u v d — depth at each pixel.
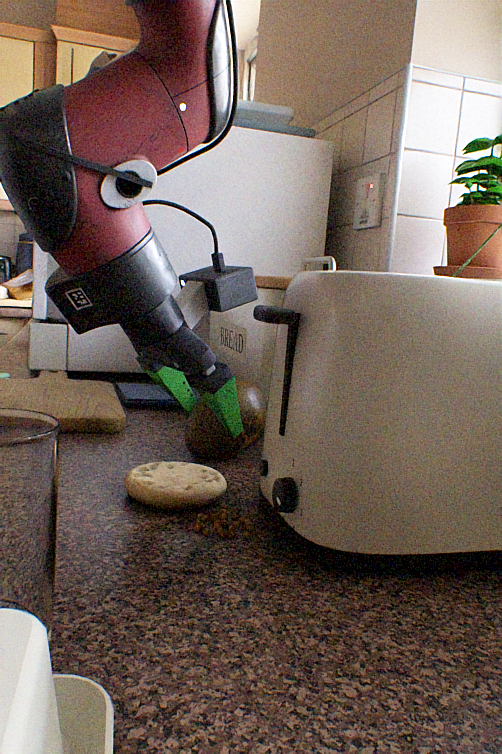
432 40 0.930
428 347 0.362
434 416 0.369
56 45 2.798
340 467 0.373
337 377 0.370
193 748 0.230
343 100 1.160
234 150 1.023
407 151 0.941
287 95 1.478
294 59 1.437
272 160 1.043
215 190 1.025
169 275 0.517
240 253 1.056
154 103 0.449
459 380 0.369
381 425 0.365
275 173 1.049
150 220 1.004
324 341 0.379
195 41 0.439
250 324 0.749
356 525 0.374
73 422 0.667
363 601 0.351
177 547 0.403
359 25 1.103
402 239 0.964
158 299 0.508
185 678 0.270
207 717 0.247
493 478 0.387
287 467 0.420
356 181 1.078
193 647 0.294
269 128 1.049
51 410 0.691
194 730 0.240
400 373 0.361
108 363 1.025
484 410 0.377
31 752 0.159
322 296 0.389
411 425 0.366
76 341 1.004
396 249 0.964
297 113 1.406
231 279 0.557
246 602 0.339
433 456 0.373
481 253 0.849
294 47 1.439
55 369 1.003
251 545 0.415
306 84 1.355
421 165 0.952
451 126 0.955
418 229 0.969
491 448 0.383
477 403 0.375
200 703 0.255
